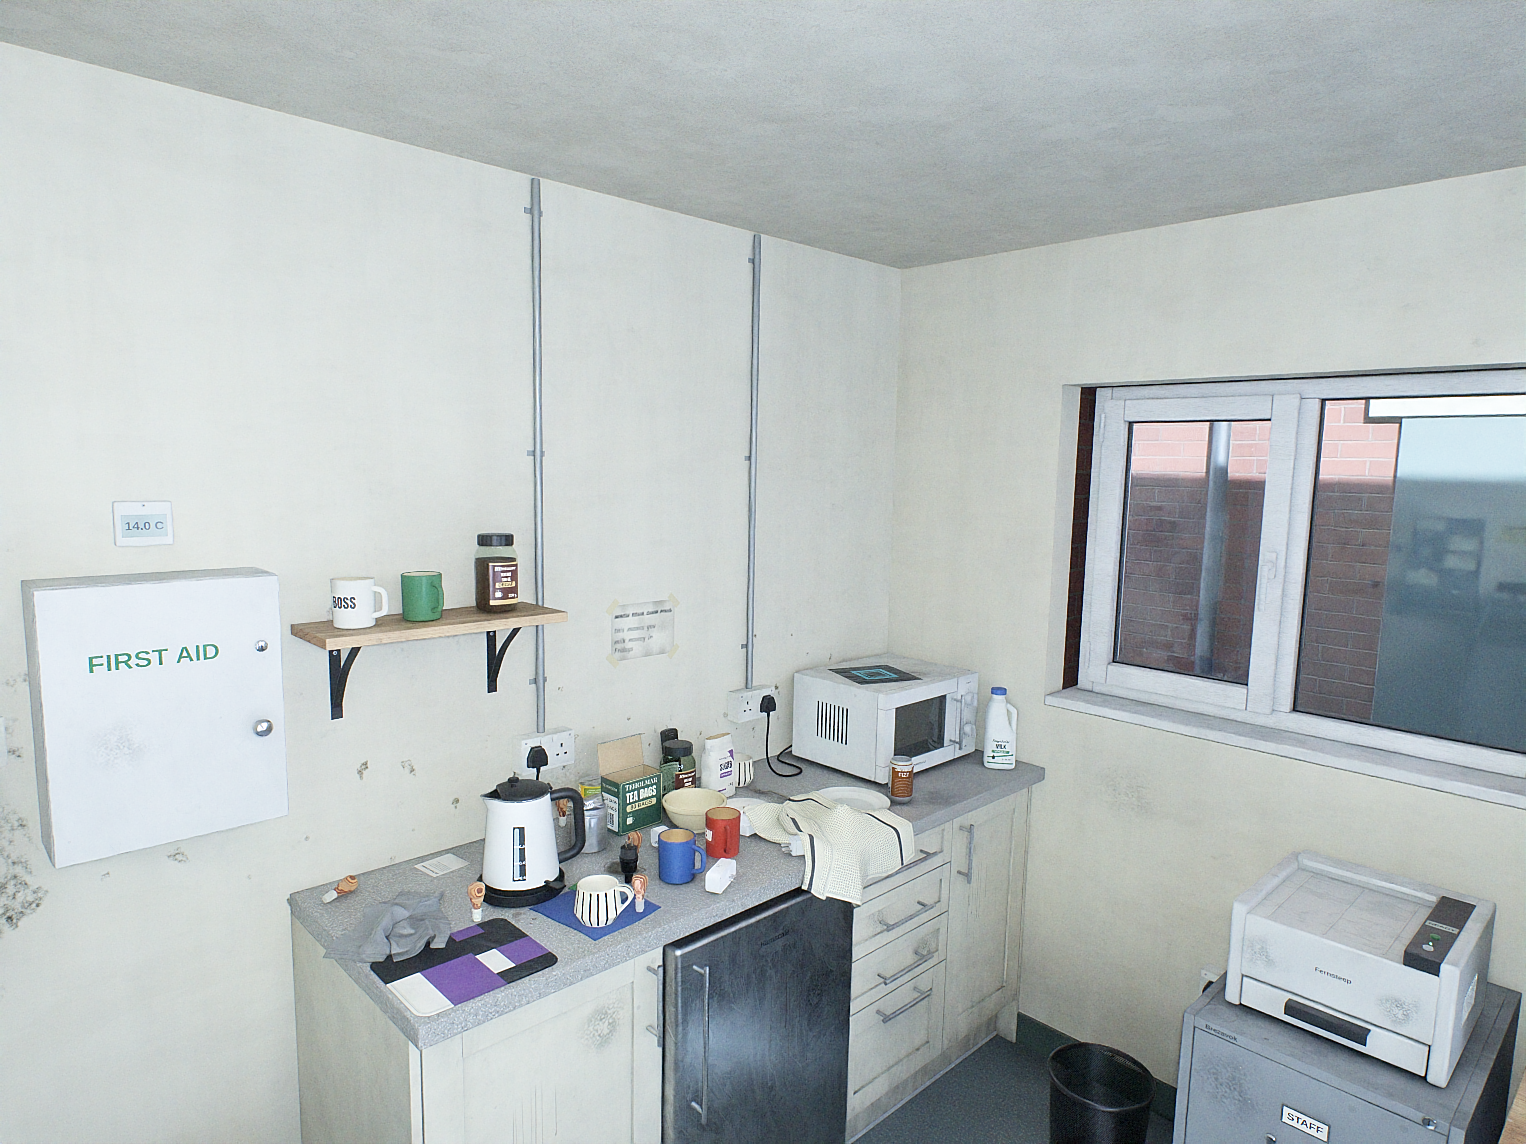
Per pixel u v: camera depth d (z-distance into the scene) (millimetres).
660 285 2401
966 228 2518
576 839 1987
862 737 2636
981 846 2691
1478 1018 1894
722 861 2007
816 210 2368
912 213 2378
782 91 1612
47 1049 1651
